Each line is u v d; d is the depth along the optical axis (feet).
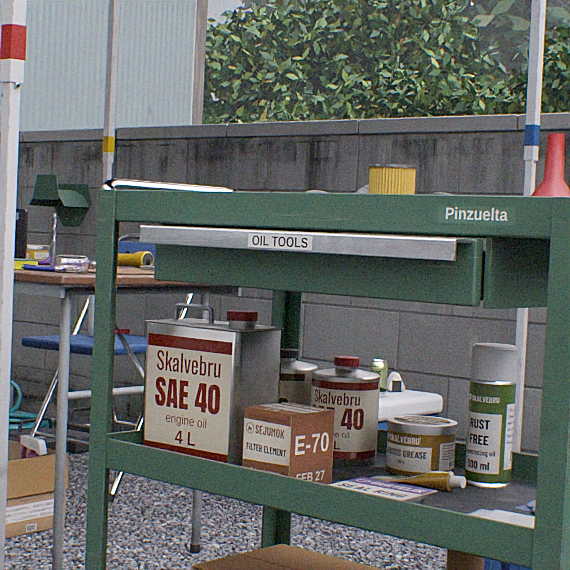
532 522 4.937
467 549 4.513
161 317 15.528
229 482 5.293
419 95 22.996
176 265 5.470
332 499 4.925
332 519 4.925
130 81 21.416
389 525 4.742
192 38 22.490
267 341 5.780
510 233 4.391
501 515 5.041
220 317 14.877
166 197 5.538
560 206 4.247
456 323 12.674
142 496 12.256
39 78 19.926
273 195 5.122
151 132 15.595
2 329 7.018
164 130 15.440
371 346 13.385
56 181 16.159
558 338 4.254
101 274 5.809
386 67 24.235
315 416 5.389
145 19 21.571
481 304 12.479
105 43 20.925
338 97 47.002
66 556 9.947
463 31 51.670
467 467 5.748
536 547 4.312
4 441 7.077
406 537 4.691
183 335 5.803
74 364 16.641
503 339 12.313
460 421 12.647
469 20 97.413
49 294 8.780
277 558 6.484
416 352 13.000
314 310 13.904
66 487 10.797
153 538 10.600
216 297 14.900
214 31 52.072
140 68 21.580
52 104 20.164
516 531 4.379
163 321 5.915
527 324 12.150
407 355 13.076
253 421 5.436
